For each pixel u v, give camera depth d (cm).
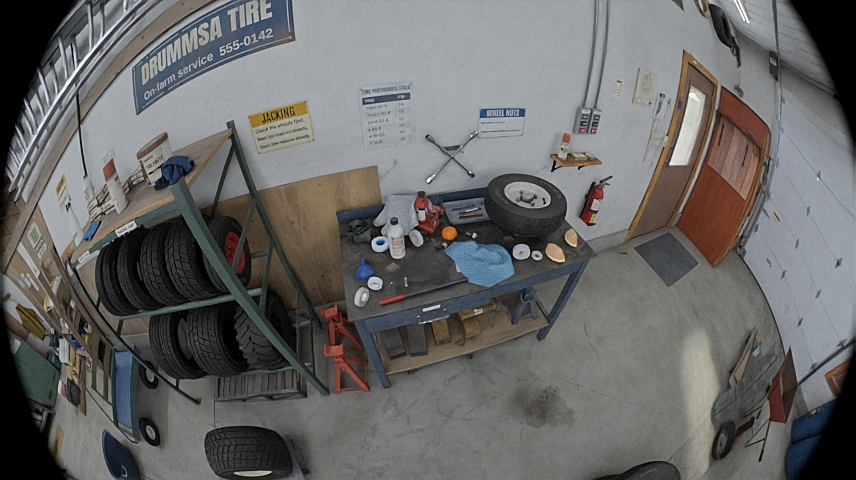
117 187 46.4
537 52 111.1
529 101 129.5
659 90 139.7
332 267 165.9
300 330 191.0
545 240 132.8
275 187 121.0
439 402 156.5
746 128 126.6
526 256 121.9
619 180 192.0
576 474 114.1
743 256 229.2
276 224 134.2
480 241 132.3
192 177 59.9
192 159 70.4
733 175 172.6
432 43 99.2
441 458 130.6
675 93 143.7
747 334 148.9
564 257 124.3
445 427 144.7
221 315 123.6
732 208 185.5
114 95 43.4
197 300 96.3
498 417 148.0
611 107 143.0
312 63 90.9
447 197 151.3
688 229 264.3
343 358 146.2
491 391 160.8
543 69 118.2
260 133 102.1
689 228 262.3
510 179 136.9
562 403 150.7
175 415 120.0
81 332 82.2
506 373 169.3
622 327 187.6
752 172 138.2
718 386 125.3
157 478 58.6
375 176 134.9
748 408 82.4
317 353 178.4
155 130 75.8
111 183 42.8
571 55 114.7
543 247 129.2
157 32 40.0
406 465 127.3
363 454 130.9
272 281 158.4
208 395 141.9
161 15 33.5
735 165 165.1
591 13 96.9
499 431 141.4
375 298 108.7
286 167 117.4
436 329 162.7
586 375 162.9
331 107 106.4
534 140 147.1
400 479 120.8
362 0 78.6
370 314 103.2
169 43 51.7
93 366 72.9
